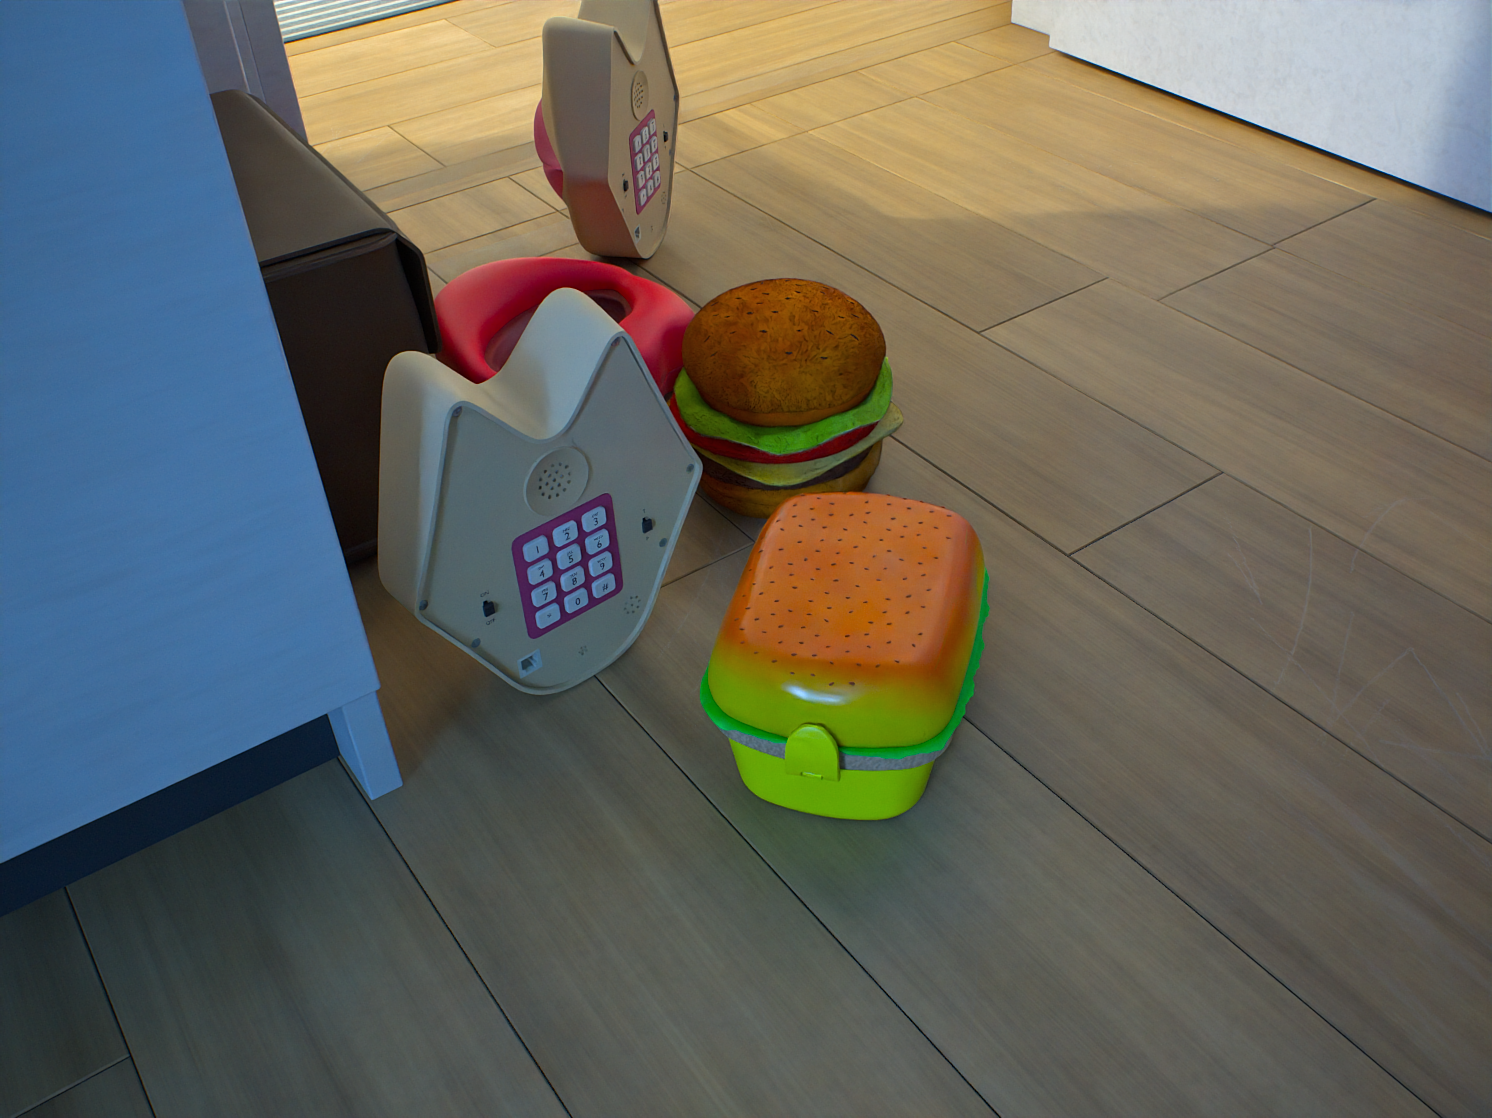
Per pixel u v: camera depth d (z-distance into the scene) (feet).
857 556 2.288
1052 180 4.145
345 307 2.503
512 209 4.151
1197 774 2.301
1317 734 2.359
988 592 2.686
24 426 1.627
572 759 2.390
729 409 2.733
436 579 2.210
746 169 4.306
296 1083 1.932
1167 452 3.025
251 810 2.330
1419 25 3.765
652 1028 1.975
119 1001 2.049
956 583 2.242
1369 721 2.378
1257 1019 1.945
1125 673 2.495
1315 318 3.445
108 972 2.090
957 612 2.199
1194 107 4.538
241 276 1.690
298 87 5.053
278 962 2.090
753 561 2.308
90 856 2.217
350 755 2.325
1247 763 2.315
